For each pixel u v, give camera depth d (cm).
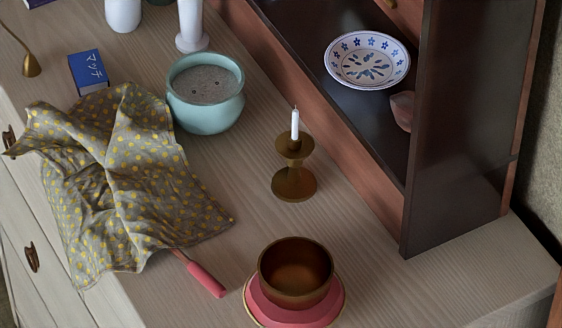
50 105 161.9
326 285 143.4
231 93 162.5
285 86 166.5
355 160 156.1
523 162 155.8
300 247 148.0
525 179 156.7
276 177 159.3
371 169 153.1
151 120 161.9
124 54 173.1
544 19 141.7
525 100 143.8
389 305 148.7
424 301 149.0
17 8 178.6
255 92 168.9
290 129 165.1
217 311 148.2
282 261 148.7
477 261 152.5
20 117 166.3
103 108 166.2
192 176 160.0
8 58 172.7
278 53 164.8
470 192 149.9
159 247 150.4
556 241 155.3
